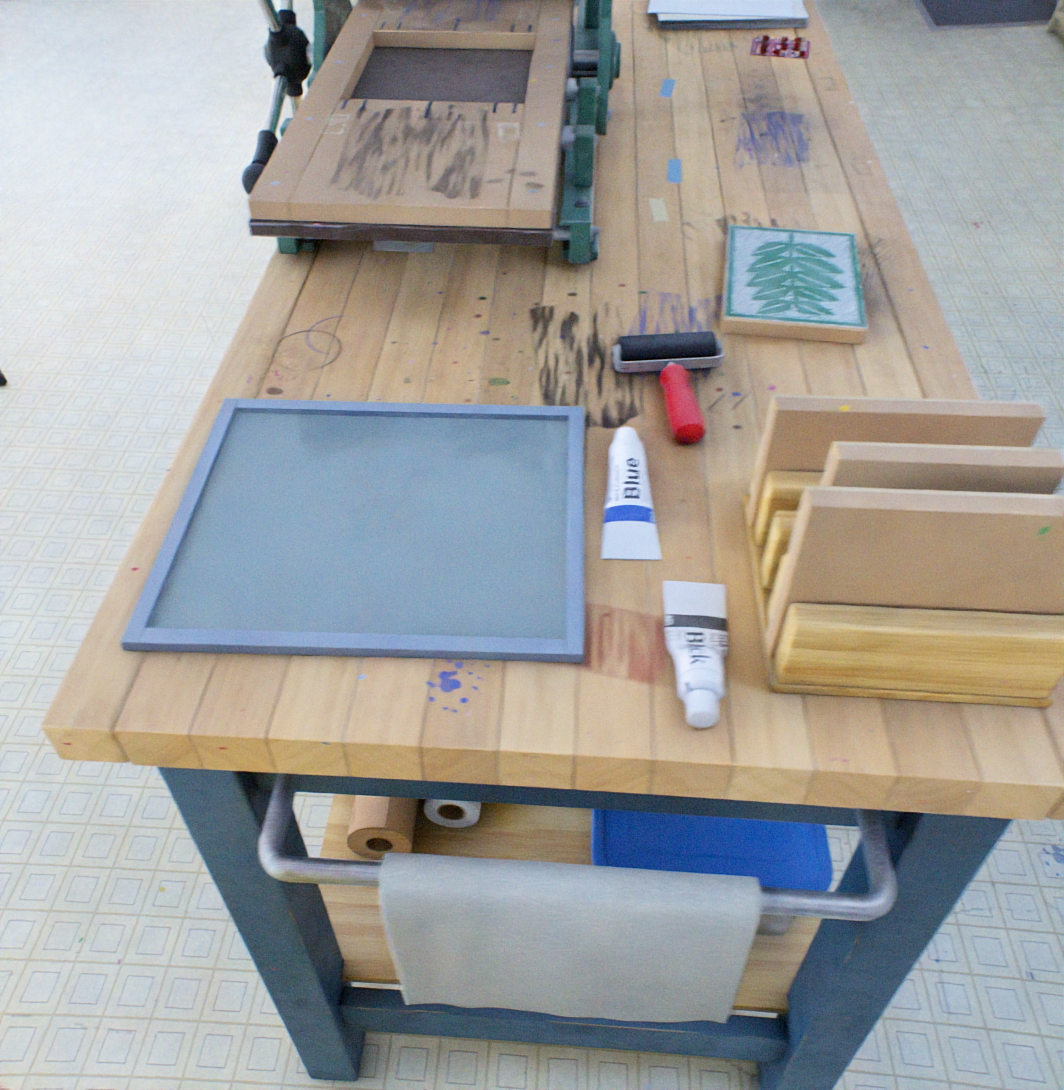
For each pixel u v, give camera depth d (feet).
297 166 3.123
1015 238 9.772
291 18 4.481
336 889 4.219
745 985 3.930
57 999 4.718
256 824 2.795
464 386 3.169
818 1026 3.545
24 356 8.475
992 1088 4.435
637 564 2.600
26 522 7.024
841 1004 3.389
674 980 2.477
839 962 3.201
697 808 2.683
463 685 2.323
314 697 2.302
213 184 10.769
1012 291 9.091
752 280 3.491
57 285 9.292
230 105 12.283
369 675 2.346
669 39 5.367
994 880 5.097
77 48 13.562
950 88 12.415
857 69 12.928
